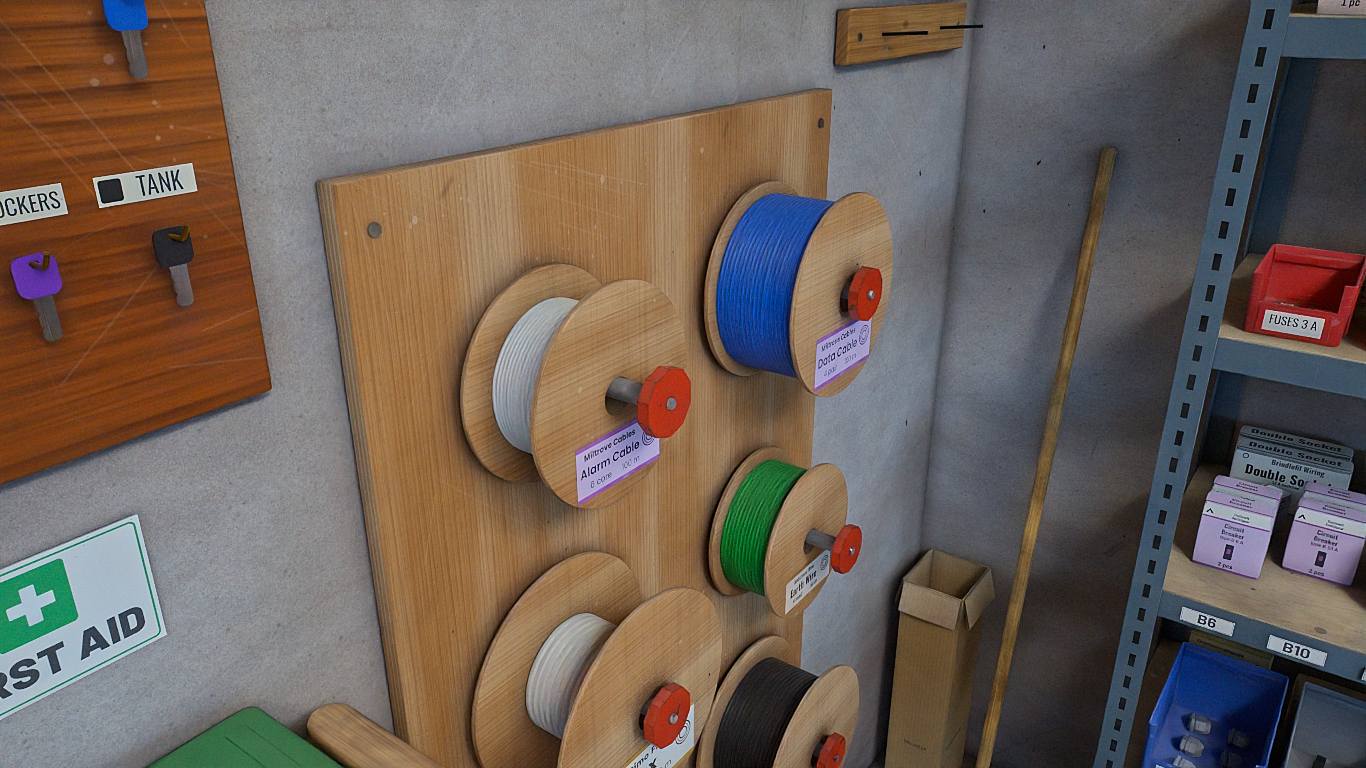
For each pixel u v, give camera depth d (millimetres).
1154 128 1560
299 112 712
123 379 633
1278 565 1371
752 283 1097
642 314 884
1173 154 1556
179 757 706
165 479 692
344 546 836
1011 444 1876
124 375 633
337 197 724
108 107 589
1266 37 1058
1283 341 1162
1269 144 1446
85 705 682
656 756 1028
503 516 952
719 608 1356
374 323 777
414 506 856
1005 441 1881
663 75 1034
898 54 1416
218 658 761
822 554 1336
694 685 1061
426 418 844
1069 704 1977
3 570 616
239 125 678
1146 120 1563
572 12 908
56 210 578
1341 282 1250
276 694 813
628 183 990
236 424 727
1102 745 1444
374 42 748
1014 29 1638
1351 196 1436
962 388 1900
